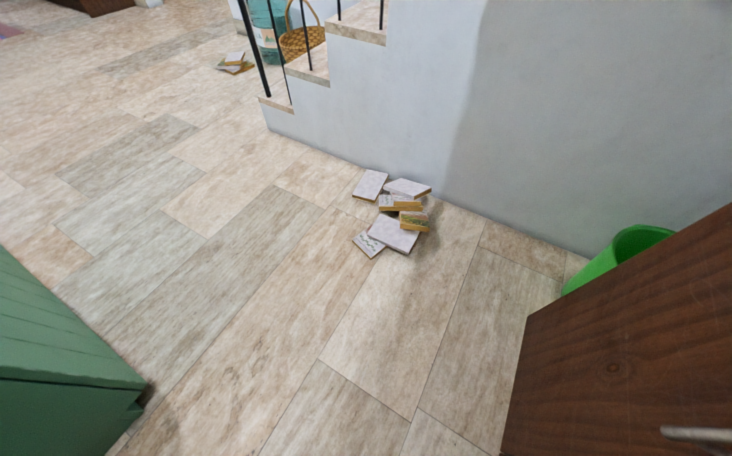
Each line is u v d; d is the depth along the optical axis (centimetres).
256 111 149.3
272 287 87.7
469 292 87.3
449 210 107.8
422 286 88.4
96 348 63.9
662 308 36.3
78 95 157.8
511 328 80.6
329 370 73.5
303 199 110.7
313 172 120.4
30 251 95.0
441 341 78.2
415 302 85.1
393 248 93.5
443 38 69.0
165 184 115.1
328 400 69.4
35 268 91.0
